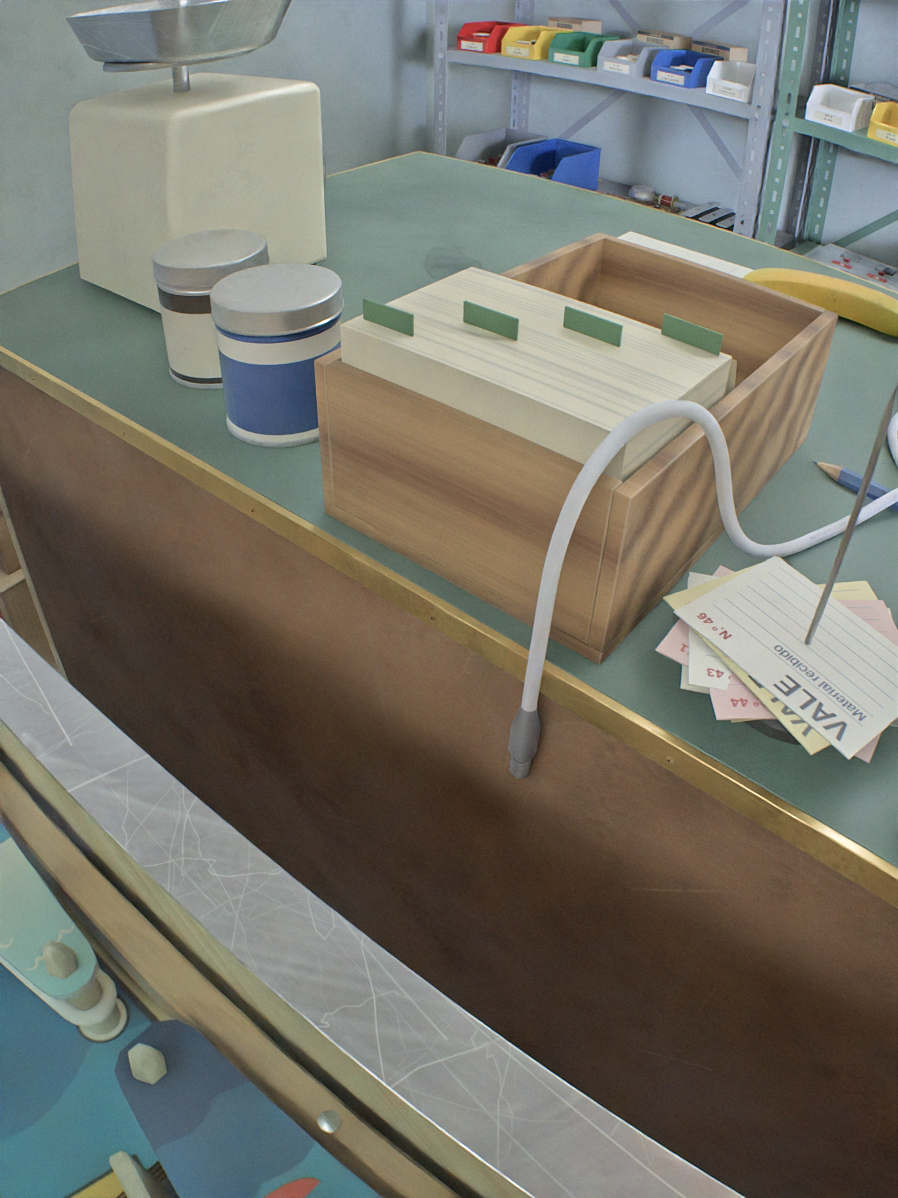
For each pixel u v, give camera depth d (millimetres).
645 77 1776
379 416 399
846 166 1861
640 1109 572
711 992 434
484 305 414
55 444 651
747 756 351
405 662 467
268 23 557
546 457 348
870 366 622
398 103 2512
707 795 361
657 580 401
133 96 620
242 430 519
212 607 598
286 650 554
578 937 497
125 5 614
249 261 526
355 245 775
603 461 322
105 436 579
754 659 356
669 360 375
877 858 312
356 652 496
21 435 696
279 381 488
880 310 656
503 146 2353
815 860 335
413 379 385
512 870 507
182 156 570
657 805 387
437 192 905
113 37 549
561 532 335
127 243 647
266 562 513
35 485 731
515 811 470
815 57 1740
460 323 398
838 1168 440
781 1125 457
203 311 534
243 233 559
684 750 354
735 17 1812
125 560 667
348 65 2288
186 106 561
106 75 1763
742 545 413
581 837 441
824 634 367
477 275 443
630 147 2240
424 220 830
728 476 373
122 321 661
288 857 769
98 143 616
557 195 906
